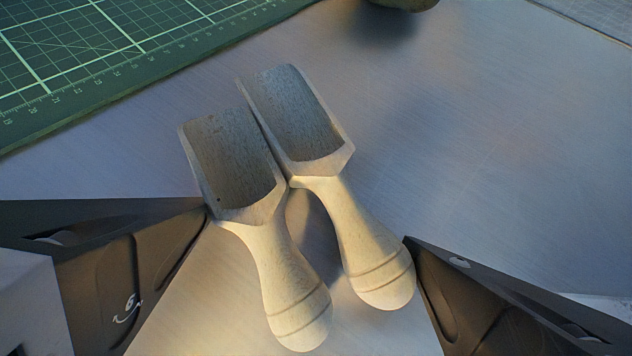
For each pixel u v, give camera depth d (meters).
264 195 0.105
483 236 0.116
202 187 0.082
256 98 0.123
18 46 0.123
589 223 0.130
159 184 0.104
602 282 0.115
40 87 0.114
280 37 0.163
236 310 0.087
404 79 0.162
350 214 0.088
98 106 0.116
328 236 0.105
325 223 0.108
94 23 0.139
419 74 0.167
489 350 0.053
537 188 0.136
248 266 0.095
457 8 0.220
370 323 0.092
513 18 0.228
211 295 0.088
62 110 0.110
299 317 0.070
